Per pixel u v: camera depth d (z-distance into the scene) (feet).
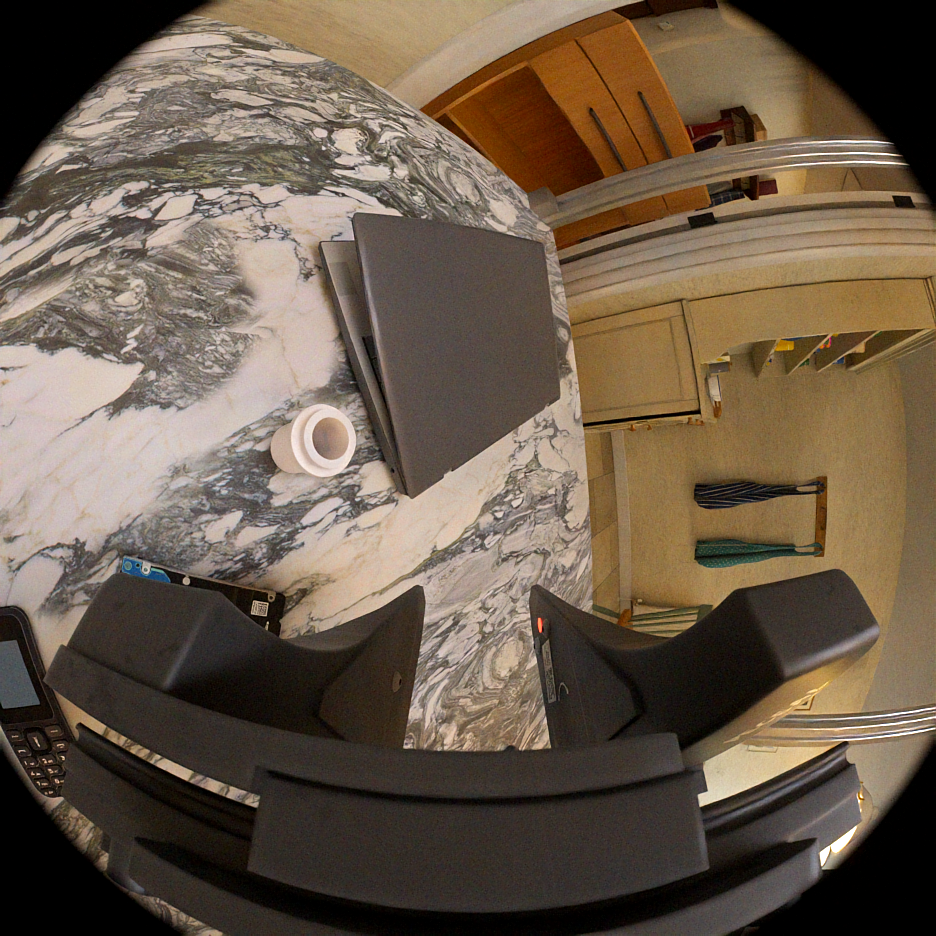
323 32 0.658
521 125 3.852
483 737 1.153
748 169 1.074
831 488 6.066
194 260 0.538
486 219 1.340
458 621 1.090
